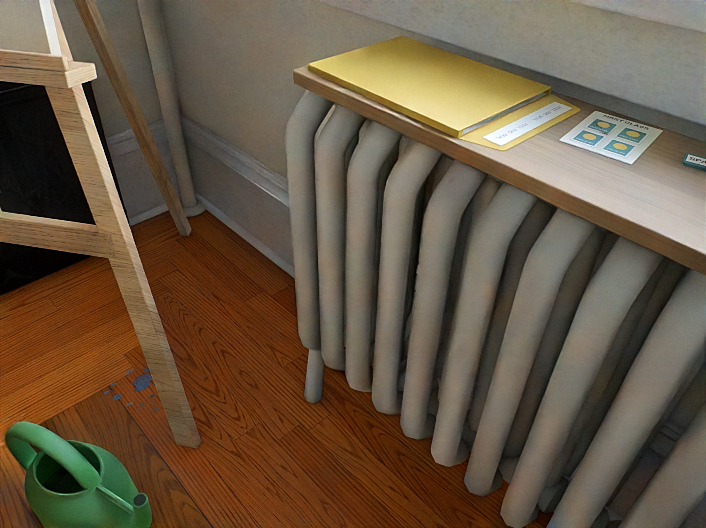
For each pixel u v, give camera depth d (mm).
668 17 497
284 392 1104
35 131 1175
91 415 1058
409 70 652
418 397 771
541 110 586
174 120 1414
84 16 991
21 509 917
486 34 697
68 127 718
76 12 1213
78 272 1378
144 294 841
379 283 717
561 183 476
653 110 607
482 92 604
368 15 830
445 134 544
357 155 645
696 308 434
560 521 651
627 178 483
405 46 717
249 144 1307
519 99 591
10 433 817
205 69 1306
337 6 870
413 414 800
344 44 920
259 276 1375
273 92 1137
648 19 511
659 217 438
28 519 904
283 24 1016
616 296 470
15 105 1124
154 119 1461
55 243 823
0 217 820
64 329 1229
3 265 1270
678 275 609
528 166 498
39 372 1136
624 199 457
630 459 544
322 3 917
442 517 915
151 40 1282
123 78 1105
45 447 777
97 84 1317
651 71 575
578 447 824
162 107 1391
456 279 865
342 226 762
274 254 1415
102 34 1023
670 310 447
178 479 961
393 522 907
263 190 1305
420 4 752
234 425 1044
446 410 724
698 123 565
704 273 410
